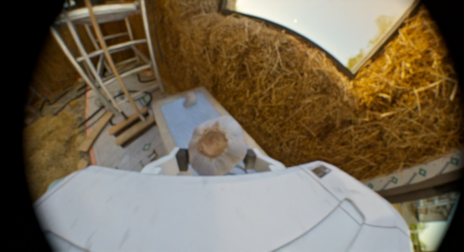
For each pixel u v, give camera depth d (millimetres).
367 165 294
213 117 386
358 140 292
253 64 359
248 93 518
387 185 161
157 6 276
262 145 746
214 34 348
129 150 516
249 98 524
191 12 279
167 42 529
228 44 320
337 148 398
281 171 56
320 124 391
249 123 675
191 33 347
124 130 539
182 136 300
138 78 885
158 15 340
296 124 489
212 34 332
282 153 666
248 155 86
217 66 469
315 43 282
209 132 67
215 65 436
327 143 429
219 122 74
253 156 86
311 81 284
